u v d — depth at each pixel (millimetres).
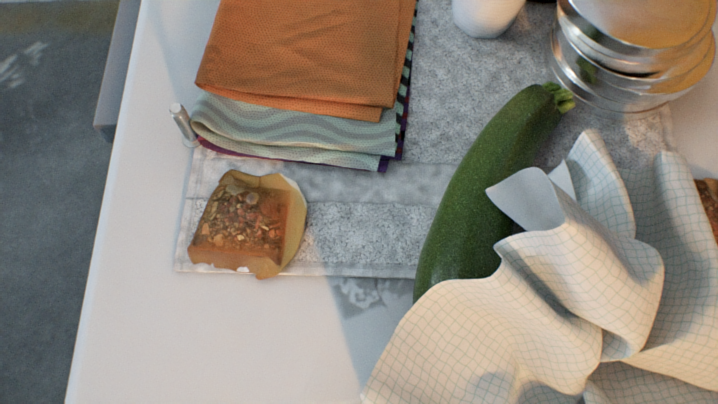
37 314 1192
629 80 337
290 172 366
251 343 326
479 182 314
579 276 235
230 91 377
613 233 268
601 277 233
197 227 350
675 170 294
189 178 370
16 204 1298
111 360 322
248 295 337
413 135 377
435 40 410
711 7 345
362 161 352
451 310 275
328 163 353
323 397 313
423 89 392
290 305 335
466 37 411
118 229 355
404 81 386
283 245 344
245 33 395
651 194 323
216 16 391
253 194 351
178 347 325
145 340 327
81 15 1529
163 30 421
